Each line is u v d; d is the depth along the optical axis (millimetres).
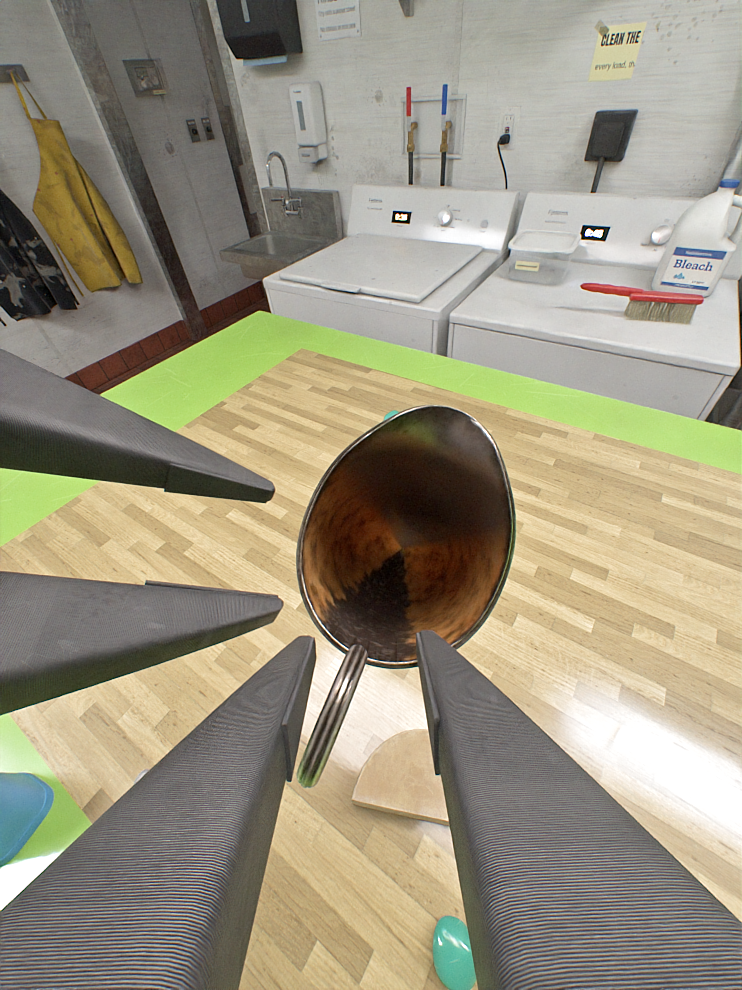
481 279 1358
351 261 1406
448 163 1525
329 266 1381
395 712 433
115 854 57
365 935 322
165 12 2370
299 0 1442
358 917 329
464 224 1474
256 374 960
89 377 2673
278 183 1942
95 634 93
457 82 1361
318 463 721
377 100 1514
